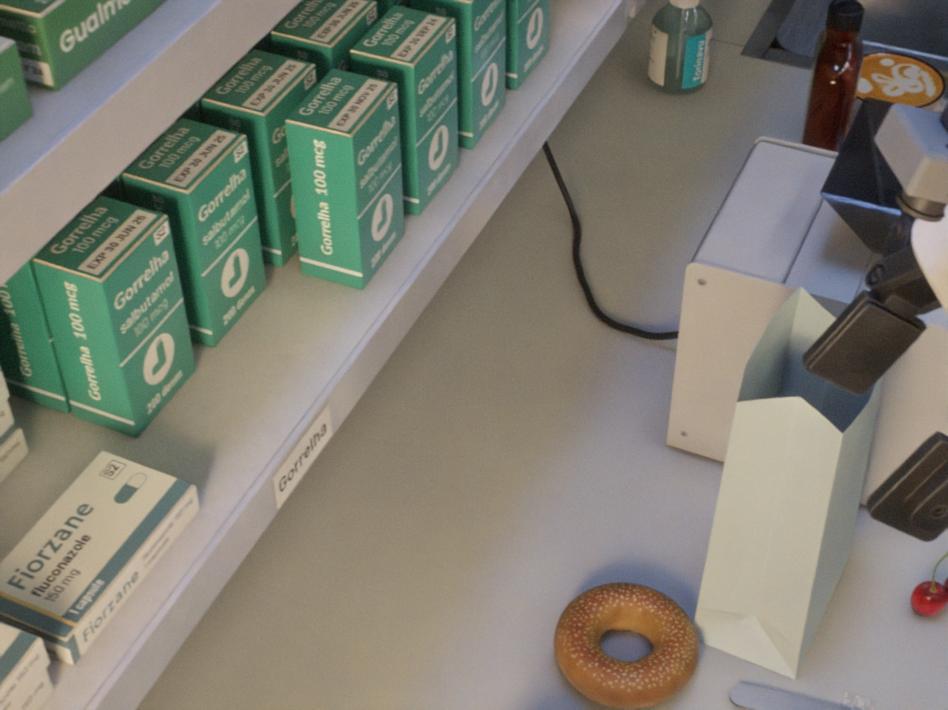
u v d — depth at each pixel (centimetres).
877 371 60.4
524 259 143.7
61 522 62.2
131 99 48.4
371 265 75.4
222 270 70.8
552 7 95.6
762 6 178.0
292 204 75.6
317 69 76.2
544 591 114.3
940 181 48.4
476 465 124.0
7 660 55.2
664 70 162.4
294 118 70.3
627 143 157.6
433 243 78.1
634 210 149.1
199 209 67.3
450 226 78.9
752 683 108.0
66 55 47.6
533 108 87.2
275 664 109.7
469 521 119.6
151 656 60.4
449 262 79.8
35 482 66.0
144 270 64.4
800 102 162.9
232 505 64.9
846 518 105.0
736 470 98.3
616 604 109.5
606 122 160.6
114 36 49.6
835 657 109.5
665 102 163.2
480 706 106.8
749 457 97.5
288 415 68.9
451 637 111.3
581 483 122.4
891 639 110.6
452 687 108.0
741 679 108.2
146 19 51.0
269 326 73.4
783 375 107.9
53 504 65.1
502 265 143.1
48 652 59.0
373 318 73.8
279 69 73.4
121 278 63.0
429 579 115.3
